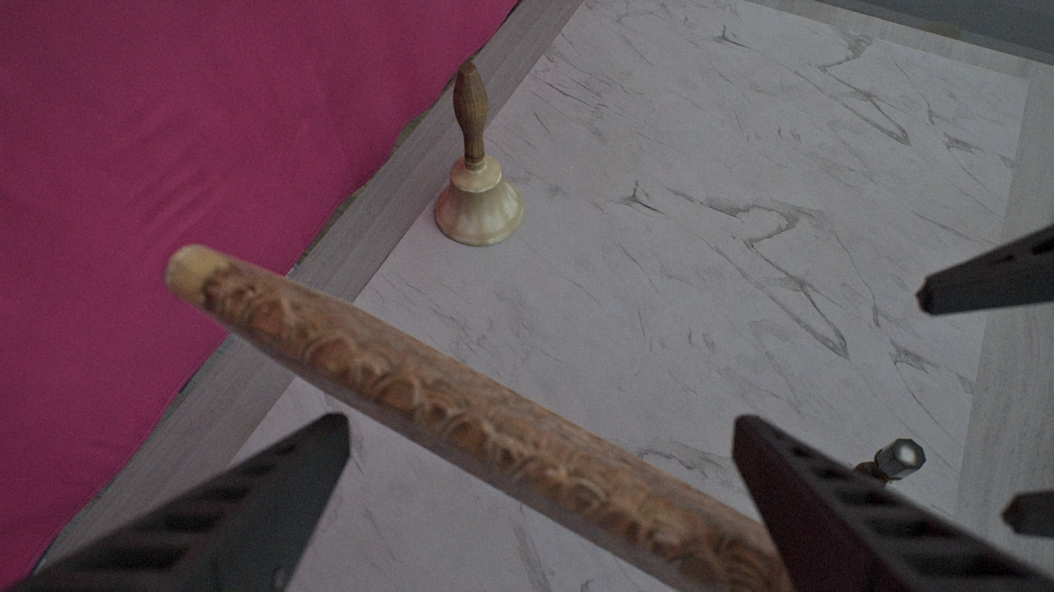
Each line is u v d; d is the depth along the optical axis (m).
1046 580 0.077
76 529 0.447
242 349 0.519
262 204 0.494
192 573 0.080
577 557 0.435
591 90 0.674
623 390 0.498
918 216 0.586
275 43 0.445
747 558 0.114
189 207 0.433
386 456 0.472
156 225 0.417
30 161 0.331
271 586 0.101
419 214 0.590
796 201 0.596
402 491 0.459
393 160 0.625
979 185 0.605
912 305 0.537
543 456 0.119
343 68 0.514
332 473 0.130
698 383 0.501
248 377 0.506
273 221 0.514
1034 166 0.618
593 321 0.530
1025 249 0.133
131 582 0.077
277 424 0.485
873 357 0.513
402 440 0.478
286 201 0.520
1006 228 0.580
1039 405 0.493
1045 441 0.478
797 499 0.105
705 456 0.471
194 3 0.374
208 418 0.489
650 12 0.741
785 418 0.486
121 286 0.412
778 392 0.497
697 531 0.116
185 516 0.095
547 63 0.696
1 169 0.320
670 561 0.116
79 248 0.375
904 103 0.662
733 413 0.488
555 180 0.610
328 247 0.571
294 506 0.110
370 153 0.596
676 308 0.536
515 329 0.526
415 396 0.123
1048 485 0.461
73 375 0.401
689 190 0.603
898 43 0.713
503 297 0.542
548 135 0.641
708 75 0.686
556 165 0.620
